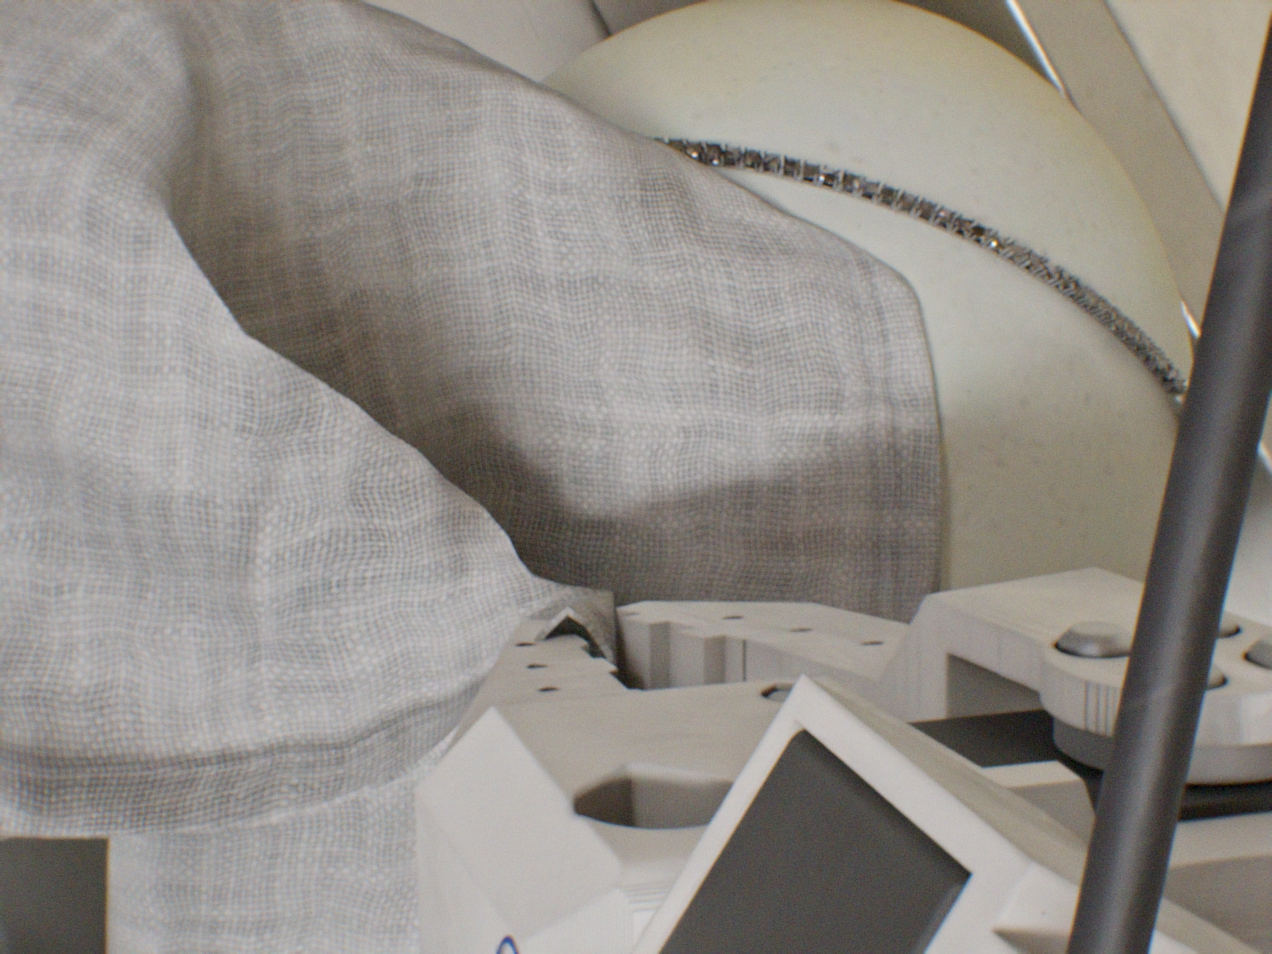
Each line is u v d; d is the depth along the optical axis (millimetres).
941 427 335
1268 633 222
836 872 164
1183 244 412
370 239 319
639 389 329
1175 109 428
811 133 348
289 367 272
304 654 284
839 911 162
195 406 273
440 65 323
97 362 273
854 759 169
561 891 187
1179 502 117
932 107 355
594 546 332
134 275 270
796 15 369
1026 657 222
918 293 338
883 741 167
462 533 290
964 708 234
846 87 354
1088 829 197
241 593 282
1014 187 352
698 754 206
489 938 196
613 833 190
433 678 284
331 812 297
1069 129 370
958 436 336
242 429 274
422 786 217
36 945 375
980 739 221
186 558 280
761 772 179
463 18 460
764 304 331
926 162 348
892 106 353
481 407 329
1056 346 345
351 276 317
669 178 332
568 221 328
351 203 316
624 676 285
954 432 335
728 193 335
